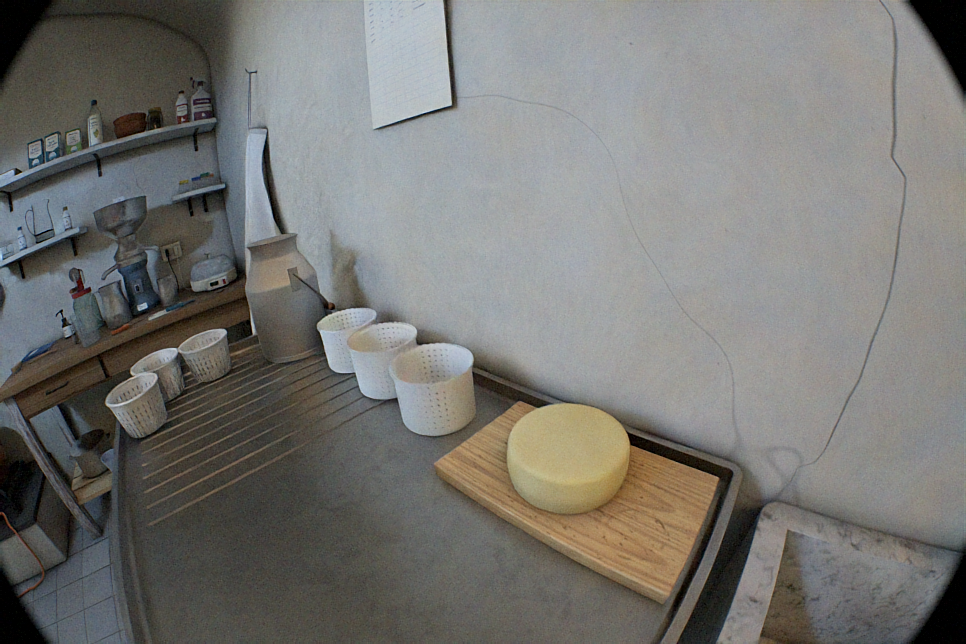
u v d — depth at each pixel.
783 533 0.283
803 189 0.237
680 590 0.256
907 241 0.174
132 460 0.436
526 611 0.267
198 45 1.320
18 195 0.797
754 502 0.353
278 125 0.912
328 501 0.401
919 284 0.174
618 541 0.305
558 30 0.334
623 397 0.454
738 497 0.369
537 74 0.376
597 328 0.450
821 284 0.251
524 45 0.369
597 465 0.336
